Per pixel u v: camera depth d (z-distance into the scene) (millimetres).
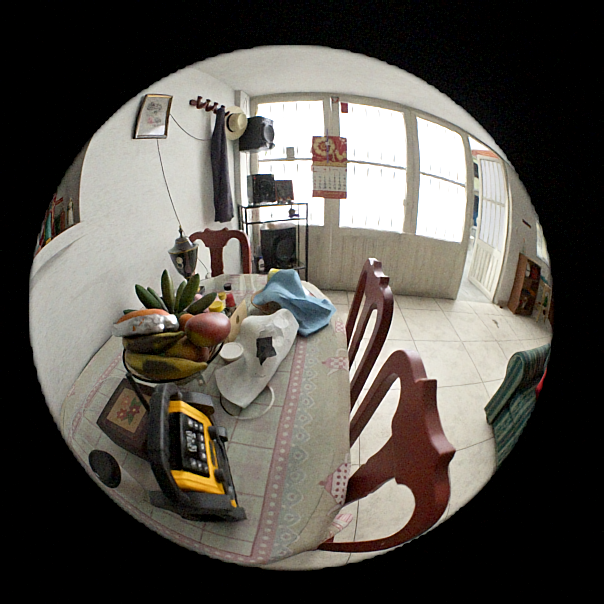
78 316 583
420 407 265
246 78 1159
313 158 2029
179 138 1000
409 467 226
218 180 1461
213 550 184
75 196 465
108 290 754
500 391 922
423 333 1990
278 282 919
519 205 1570
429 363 1643
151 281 1057
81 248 563
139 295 523
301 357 689
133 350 457
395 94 1241
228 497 220
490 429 951
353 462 1030
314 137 1905
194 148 1194
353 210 2269
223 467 340
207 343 480
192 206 1352
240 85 1313
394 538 135
